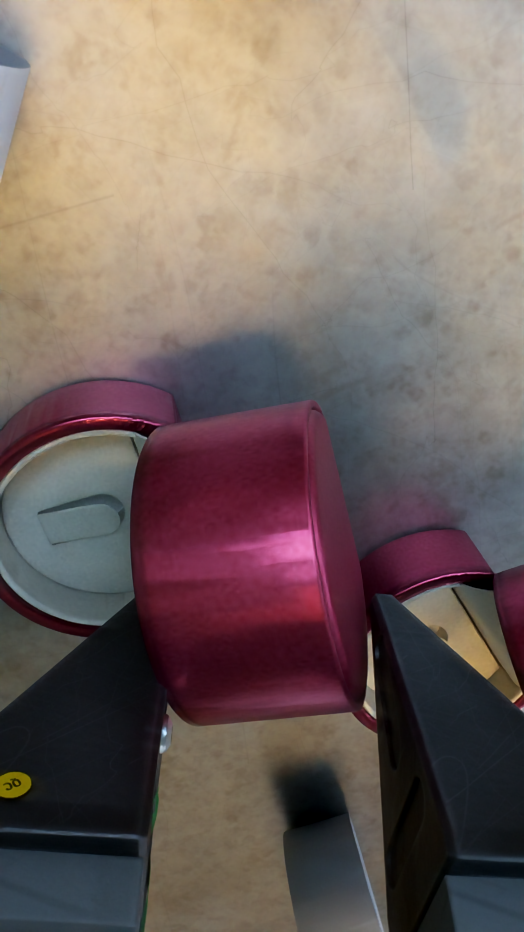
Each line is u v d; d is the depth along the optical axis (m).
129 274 0.156
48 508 0.168
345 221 0.158
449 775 0.111
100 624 0.172
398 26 0.143
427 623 0.198
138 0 0.135
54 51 0.137
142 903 0.107
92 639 0.132
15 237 0.150
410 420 0.181
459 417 0.183
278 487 0.118
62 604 0.173
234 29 0.139
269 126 0.148
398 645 0.140
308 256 0.160
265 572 0.115
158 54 0.139
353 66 0.145
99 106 0.142
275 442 0.123
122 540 0.174
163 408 0.159
